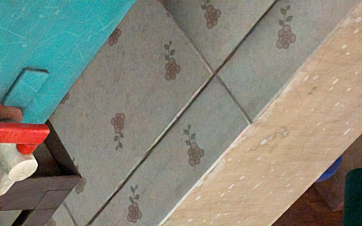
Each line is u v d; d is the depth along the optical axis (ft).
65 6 1.759
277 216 2.819
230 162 2.205
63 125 2.579
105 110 2.454
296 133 2.311
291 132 2.284
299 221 4.148
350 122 2.496
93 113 2.489
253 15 2.104
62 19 1.789
